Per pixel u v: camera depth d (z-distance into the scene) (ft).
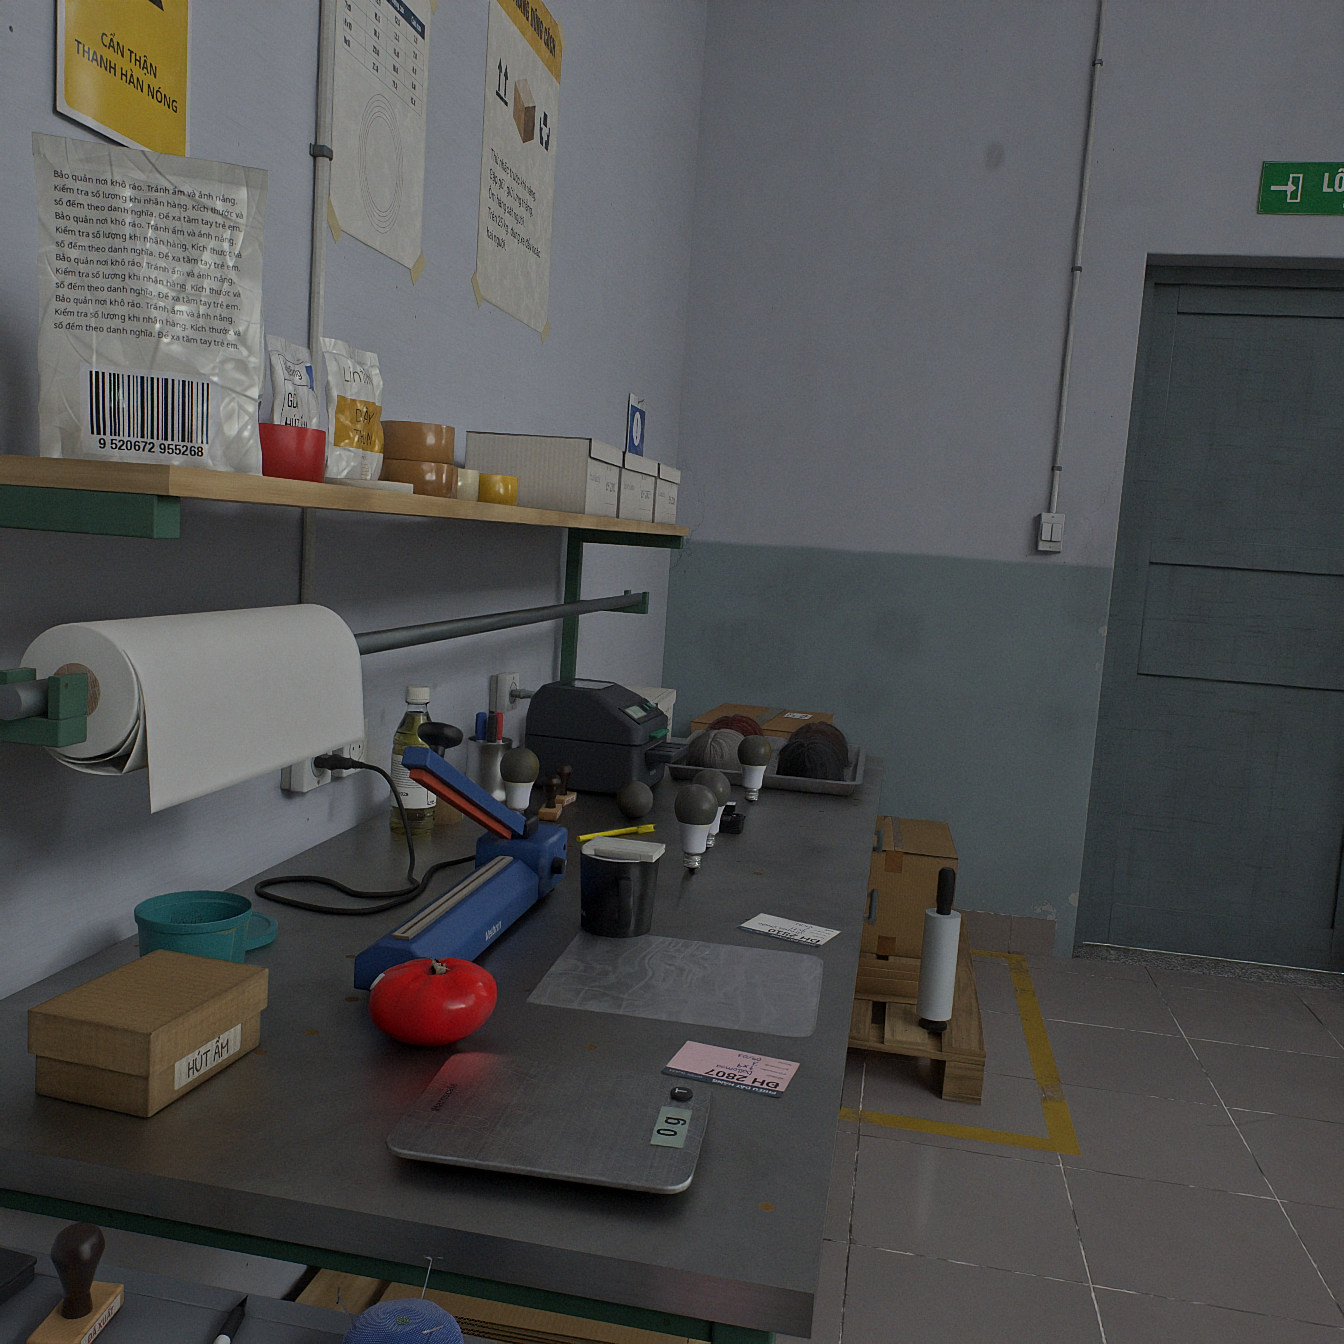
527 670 8.489
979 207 12.243
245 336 3.179
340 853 5.385
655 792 7.120
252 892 4.753
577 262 8.817
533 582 8.449
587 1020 3.731
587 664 10.103
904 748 12.893
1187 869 13.064
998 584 12.552
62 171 2.978
